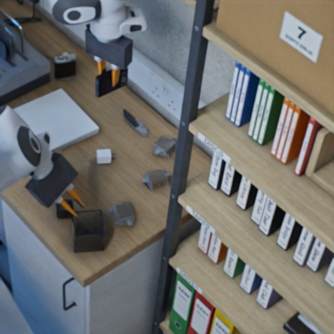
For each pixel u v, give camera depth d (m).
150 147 2.289
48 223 2.066
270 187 1.637
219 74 2.096
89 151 2.257
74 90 2.429
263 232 1.870
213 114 1.774
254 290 2.069
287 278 1.790
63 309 2.119
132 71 2.356
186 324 2.258
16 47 2.409
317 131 1.582
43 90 2.417
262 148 1.714
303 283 1.784
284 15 1.379
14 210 2.113
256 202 1.847
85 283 1.970
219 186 1.948
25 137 1.699
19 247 2.293
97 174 2.199
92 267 1.983
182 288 2.170
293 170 1.677
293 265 1.817
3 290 1.965
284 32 1.400
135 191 2.169
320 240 1.576
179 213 1.993
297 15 1.354
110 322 2.224
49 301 2.312
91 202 2.128
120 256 2.015
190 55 1.620
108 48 1.833
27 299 2.481
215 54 2.069
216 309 2.076
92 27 1.774
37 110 2.328
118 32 1.773
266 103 1.638
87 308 2.085
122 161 2.241
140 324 2.387
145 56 2.320
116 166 2.226
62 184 1.894
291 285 1.778
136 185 2.184
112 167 2.222
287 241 1.817
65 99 2.371
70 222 2.075
